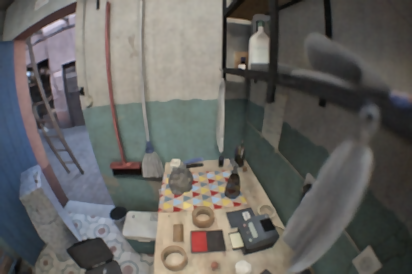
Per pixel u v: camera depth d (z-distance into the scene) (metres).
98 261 0.933
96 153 1.128
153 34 0.837
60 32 2.777
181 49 0.902
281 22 0.548
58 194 1.384
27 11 0.456
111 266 0.948
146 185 1.309
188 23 0.833
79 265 0.799
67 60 3.225
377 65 0.187
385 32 0.127
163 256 0.470
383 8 0.098
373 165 0.228
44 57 2.947
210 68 0.974
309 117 0.490
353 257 0.216
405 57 0.097
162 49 0.887
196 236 0.593
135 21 0.780
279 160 0.711
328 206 0.161
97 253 0.945
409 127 0.061
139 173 1.187
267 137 0.828
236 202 0.788
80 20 0.688
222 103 0.803
